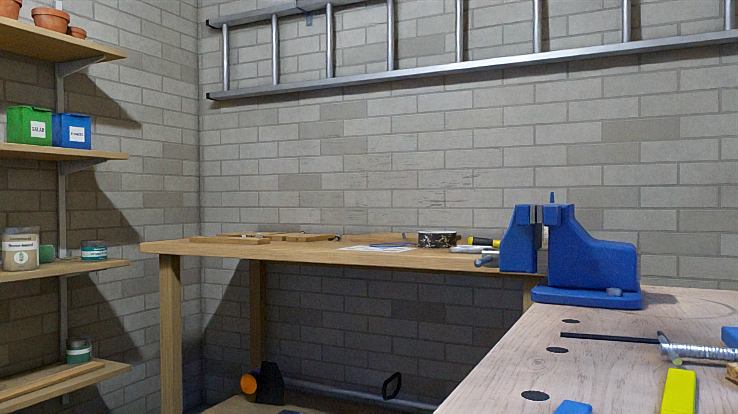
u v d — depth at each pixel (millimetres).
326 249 1606
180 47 2498
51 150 1639
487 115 1980
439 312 2078
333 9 2262
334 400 2213
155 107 2368
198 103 2603
